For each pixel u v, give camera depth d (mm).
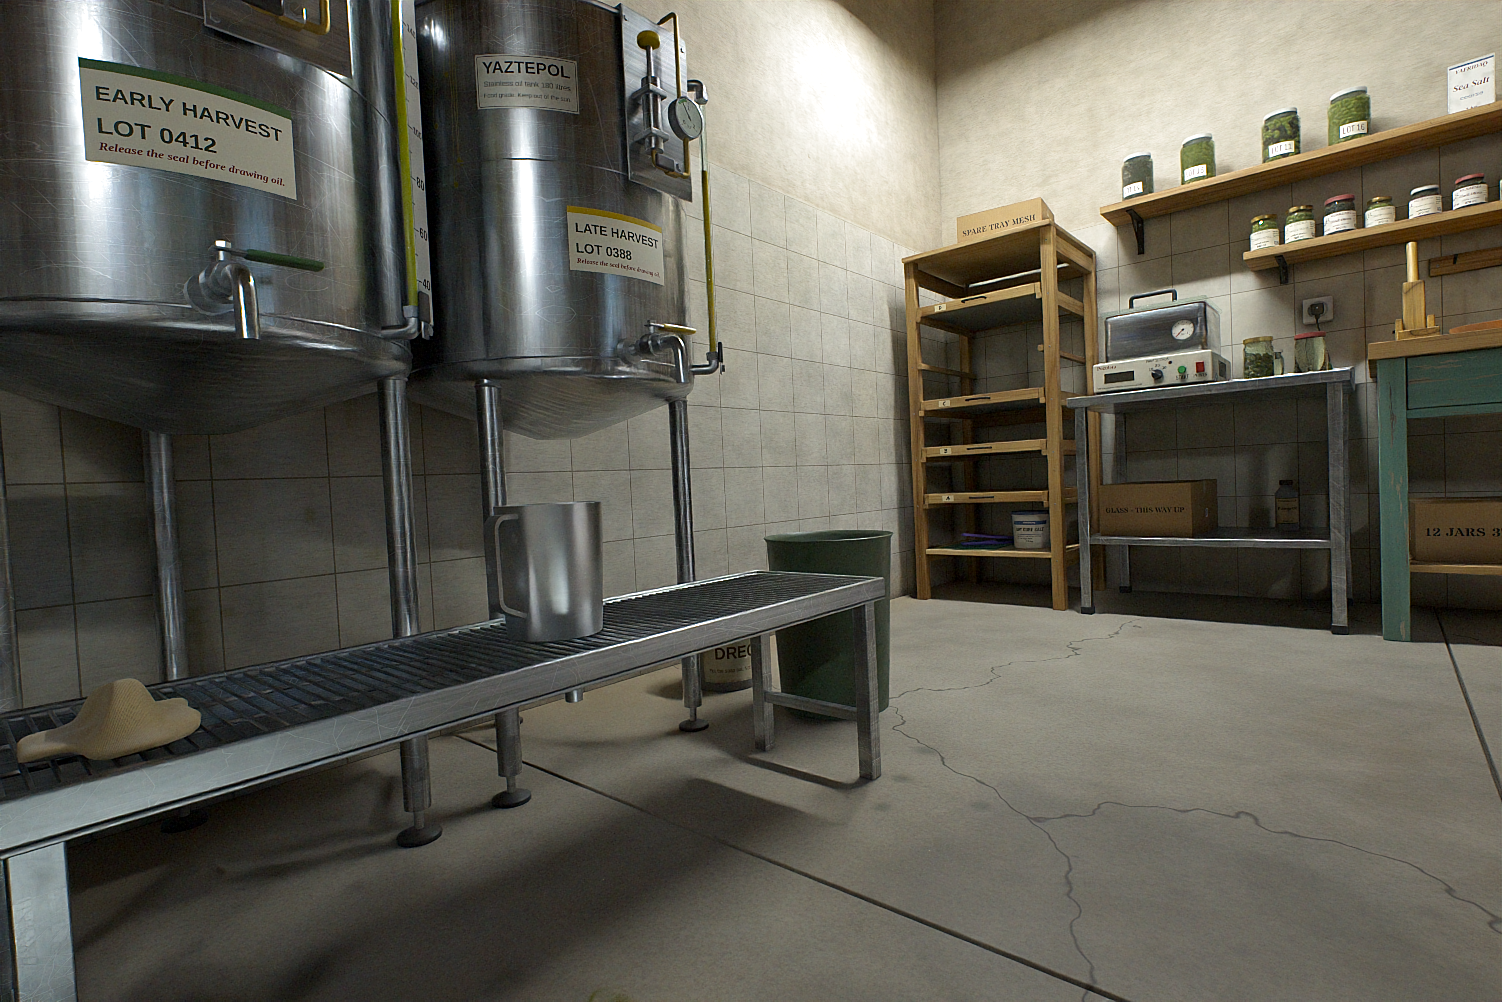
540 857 1087
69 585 1194
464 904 972
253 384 965
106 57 788
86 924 967
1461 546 2082
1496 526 2035
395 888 1020
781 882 989
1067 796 1206
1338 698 1626
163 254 813
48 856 498
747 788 1297
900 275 3307
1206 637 2244
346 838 1178
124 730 559
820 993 772
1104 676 1881
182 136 823
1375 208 2445
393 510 1133
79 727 587
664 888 988
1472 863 955
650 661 891
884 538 1661
